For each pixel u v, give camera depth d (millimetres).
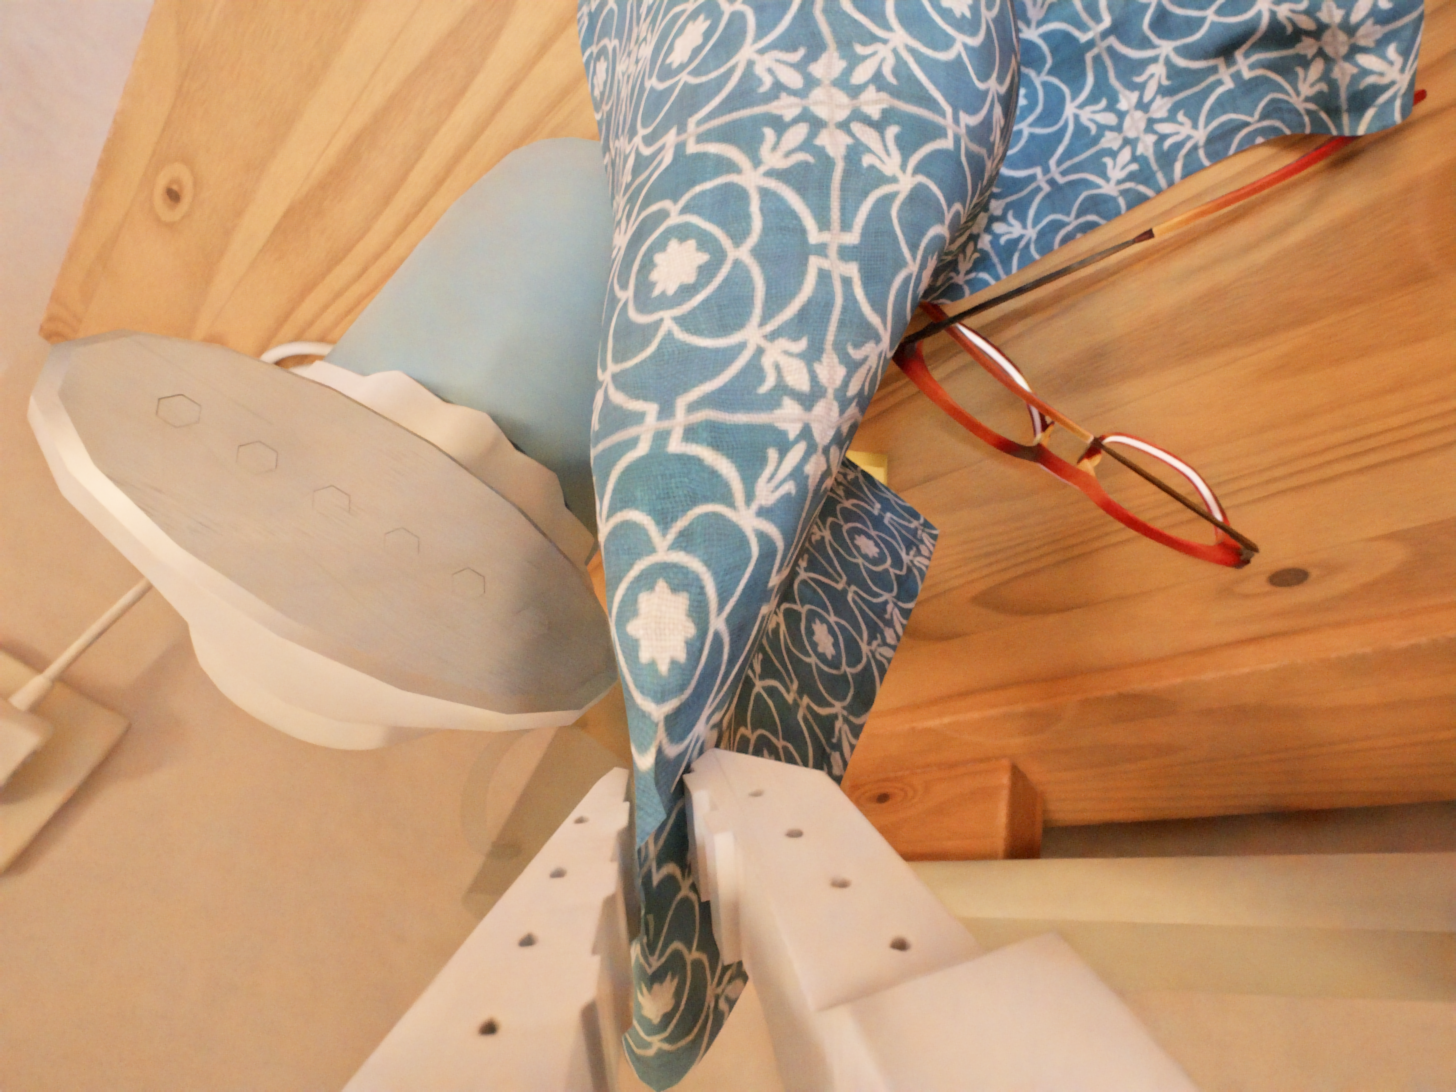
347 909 463
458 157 282
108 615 398
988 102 143
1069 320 264
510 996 70
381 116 279
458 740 538
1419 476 270
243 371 119
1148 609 349
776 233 117
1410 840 384
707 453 106
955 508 338
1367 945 286
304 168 304
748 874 88
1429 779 355
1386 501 280
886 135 125
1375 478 275
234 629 110
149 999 390
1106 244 243
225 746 442
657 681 96
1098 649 377
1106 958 359
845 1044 56
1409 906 269
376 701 117
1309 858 297
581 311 221
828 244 118
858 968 69
